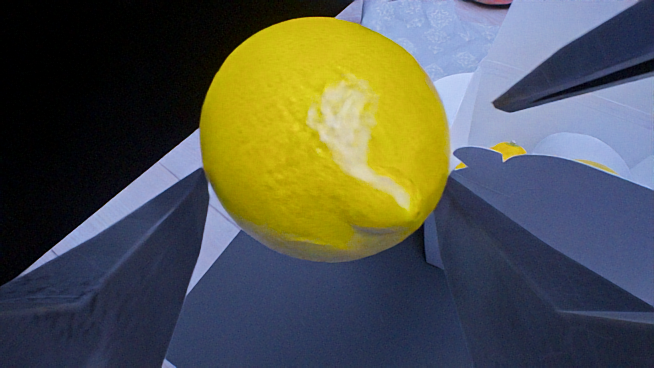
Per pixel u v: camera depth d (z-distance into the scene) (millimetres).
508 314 88
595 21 283
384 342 320
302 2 509
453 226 111
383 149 88
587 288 79
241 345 315
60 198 398
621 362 60
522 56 312
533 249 90
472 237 101
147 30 366
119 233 92
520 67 318
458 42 444
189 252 113
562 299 76
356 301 333
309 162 88
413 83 96
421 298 336
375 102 89
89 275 80
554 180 181
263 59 97
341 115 88
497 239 93
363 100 89
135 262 88
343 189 87
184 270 111
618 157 301
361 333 322
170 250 103
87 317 75
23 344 61
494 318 94
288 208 92
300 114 88
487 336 97
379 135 88
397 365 313
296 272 341
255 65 97
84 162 396
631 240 196
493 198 216
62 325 69
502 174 194
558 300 76
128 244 89
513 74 323
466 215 103
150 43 376
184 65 422
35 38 299
